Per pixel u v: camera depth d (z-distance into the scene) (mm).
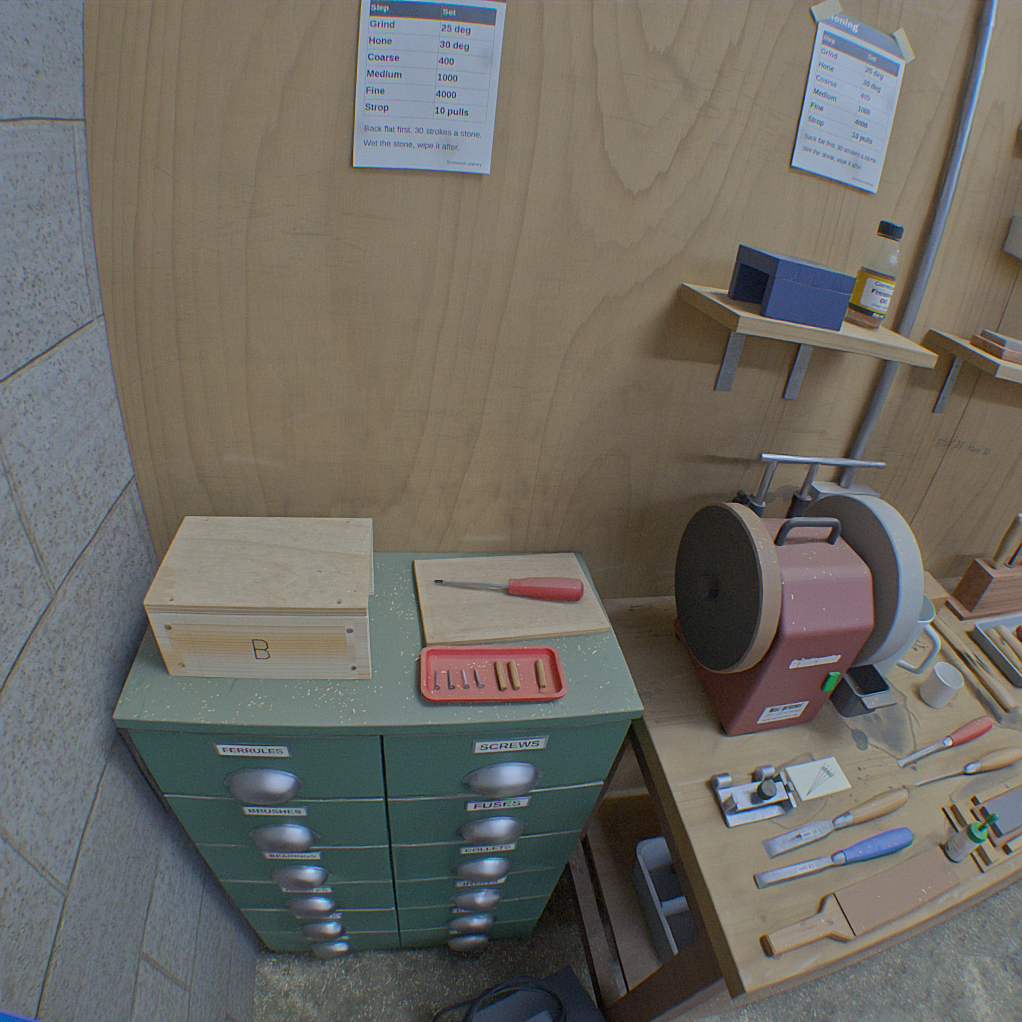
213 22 434
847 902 519
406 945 1070
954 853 562
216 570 587
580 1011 858
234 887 807
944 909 514
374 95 508
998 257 707
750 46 521
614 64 524
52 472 496
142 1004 527
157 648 620
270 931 954
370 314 645
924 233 674
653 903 1035
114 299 572
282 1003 994
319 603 570
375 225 589
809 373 780
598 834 1264
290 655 599
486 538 853
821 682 704
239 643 578
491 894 914
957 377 825
